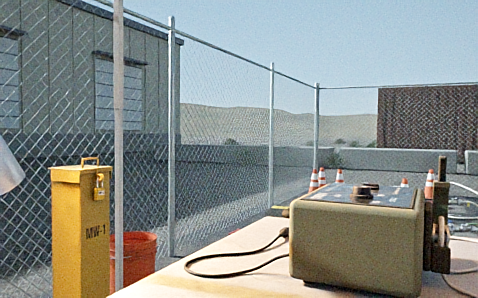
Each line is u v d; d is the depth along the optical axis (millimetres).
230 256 812
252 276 700
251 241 925
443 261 643
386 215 594
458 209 5485
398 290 590
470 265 770
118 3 2094
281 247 879
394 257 590
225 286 654
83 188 1512
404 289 586
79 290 1520
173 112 3233
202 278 689
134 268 2344
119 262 2162
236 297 611
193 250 3467
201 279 684
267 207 5495
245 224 4466
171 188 3255
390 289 594
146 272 2390
